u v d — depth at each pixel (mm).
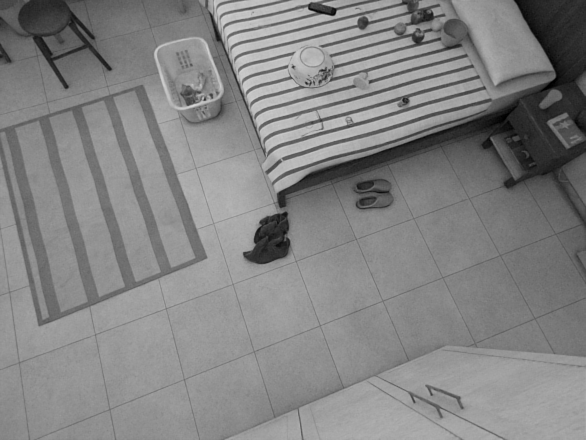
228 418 2191
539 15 2411
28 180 2599
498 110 2537
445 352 2120
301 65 2227
